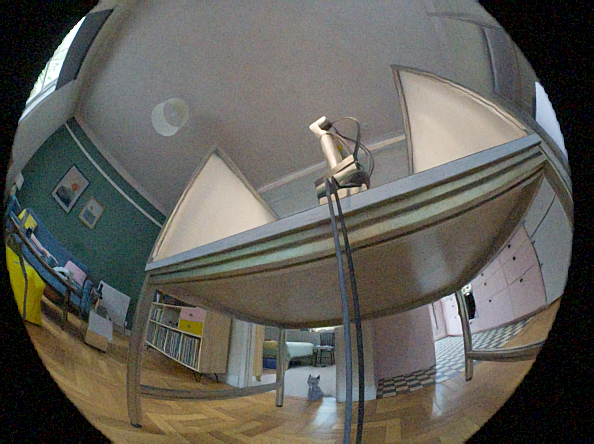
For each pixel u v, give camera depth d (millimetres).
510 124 143
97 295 721
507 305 610
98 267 1725
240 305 762
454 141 539
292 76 1666
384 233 220
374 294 614
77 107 1106
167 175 2752
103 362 404
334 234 183
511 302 551
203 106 1904
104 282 1750
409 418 281
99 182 2014
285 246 301
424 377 758
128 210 2606
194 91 1722
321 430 402
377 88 1665
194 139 2272
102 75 1002
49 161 791
